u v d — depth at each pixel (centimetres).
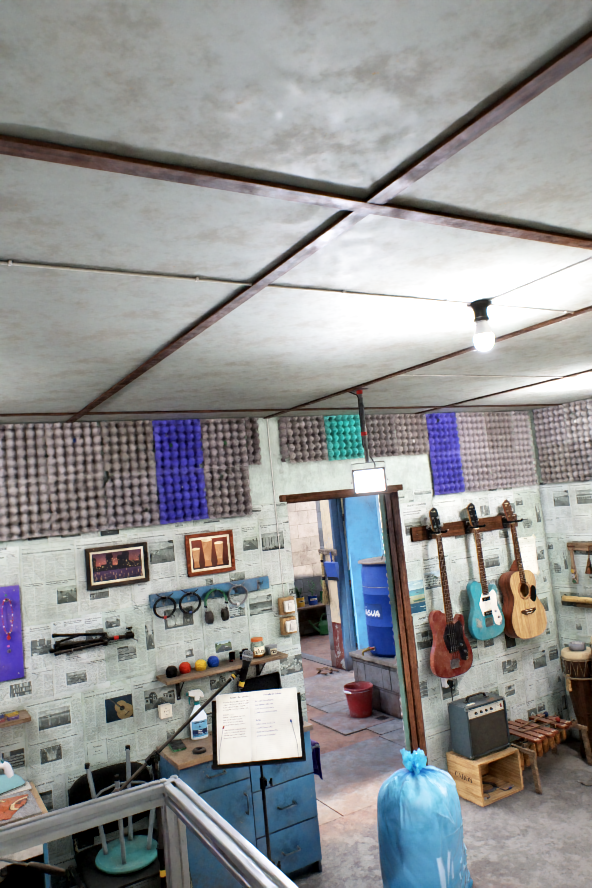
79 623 353.6
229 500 402.6
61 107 88.3
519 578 499.6
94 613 358.1
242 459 409.7
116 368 245.0
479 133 103.7
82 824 99.5
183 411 361.9
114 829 341.1
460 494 498.7
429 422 487.7
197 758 341.5
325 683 747.2
